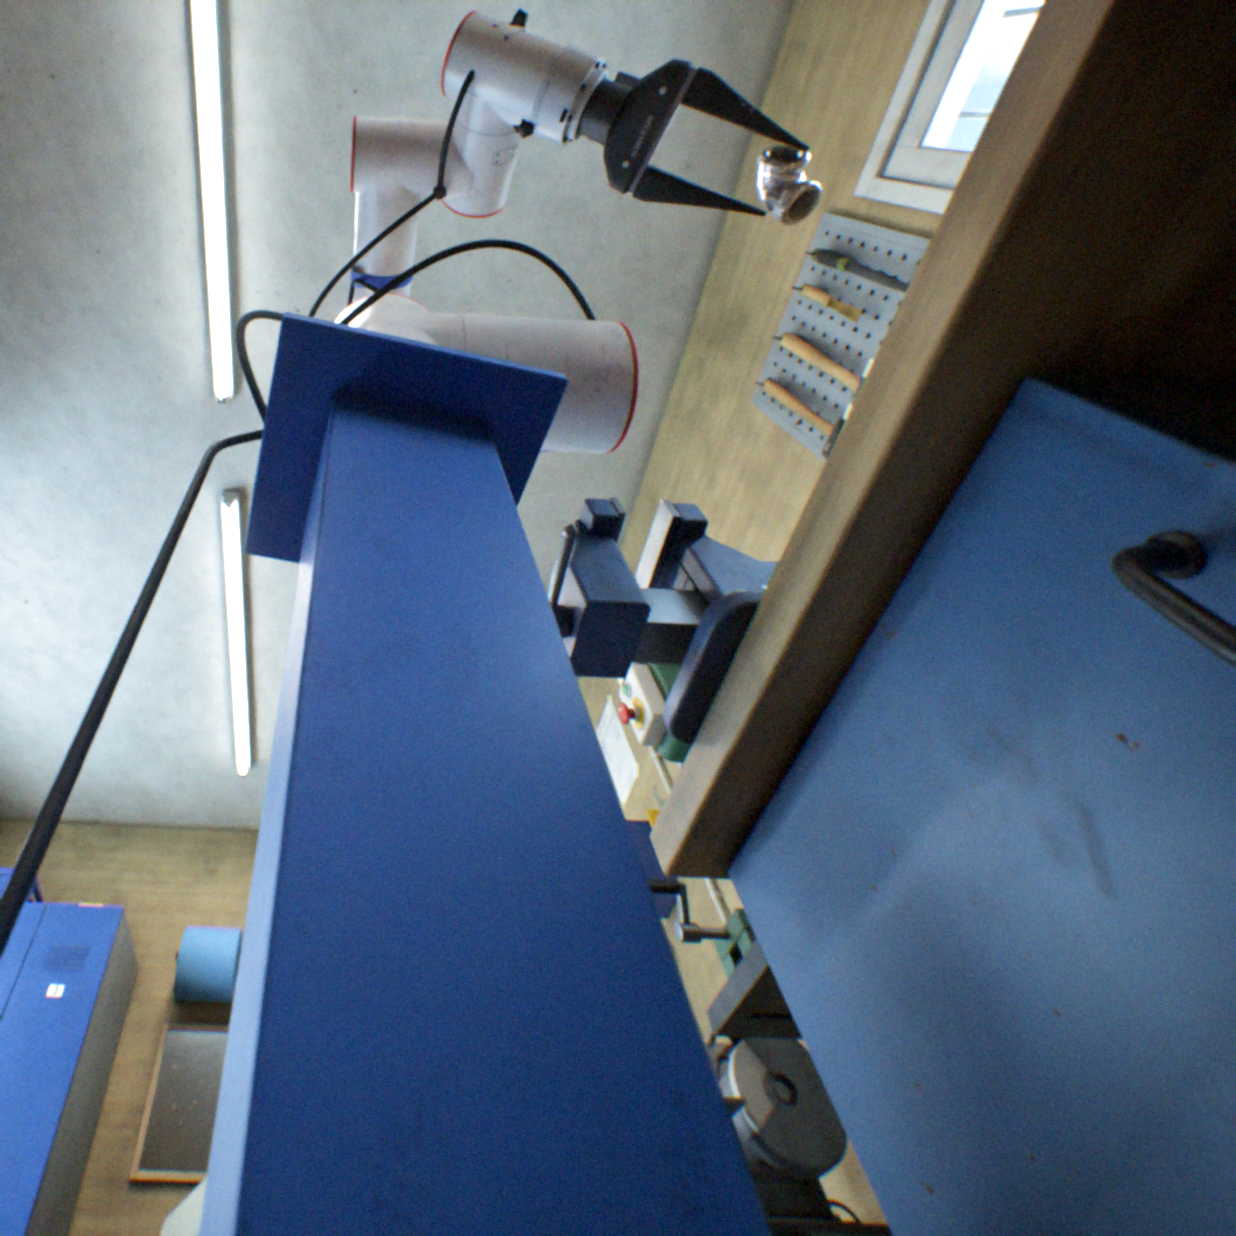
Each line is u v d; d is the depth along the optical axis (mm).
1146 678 289
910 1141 390
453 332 518
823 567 422
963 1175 357
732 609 494
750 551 1606
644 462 2184
